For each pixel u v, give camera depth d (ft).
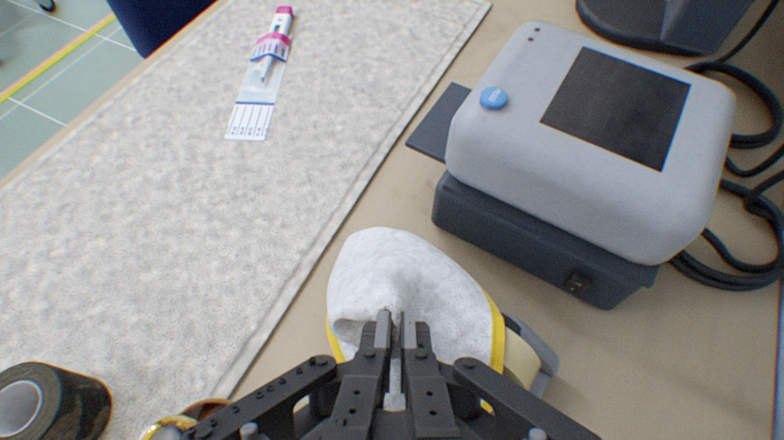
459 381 0.511
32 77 4.991
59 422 0.769
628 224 0.753
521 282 1.084
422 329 0.643
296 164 1.259
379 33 1.572
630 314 1.042
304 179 1.231
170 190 1.210
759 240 1.149
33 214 1.168
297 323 1.028
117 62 5.128
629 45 1.544
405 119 1.352
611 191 0.735
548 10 1.672
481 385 0.483
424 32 1.577
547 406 0.448
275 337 1.010
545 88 0.836
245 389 0.950
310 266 1.091
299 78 1.447
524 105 0.811
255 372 0.969
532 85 0.840
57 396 0.775
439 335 0.781
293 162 1.263
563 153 0.759
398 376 0.672
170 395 0.932
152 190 1.210
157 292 1.054
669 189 0.715
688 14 1.001
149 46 2.039
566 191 0.775
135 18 1.913
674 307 1.052
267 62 1.447
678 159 0.746
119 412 0.913
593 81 0.844
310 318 1.034
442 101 1.130
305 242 1.126
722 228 1.168
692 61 1.523
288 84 1.432
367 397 0.436
